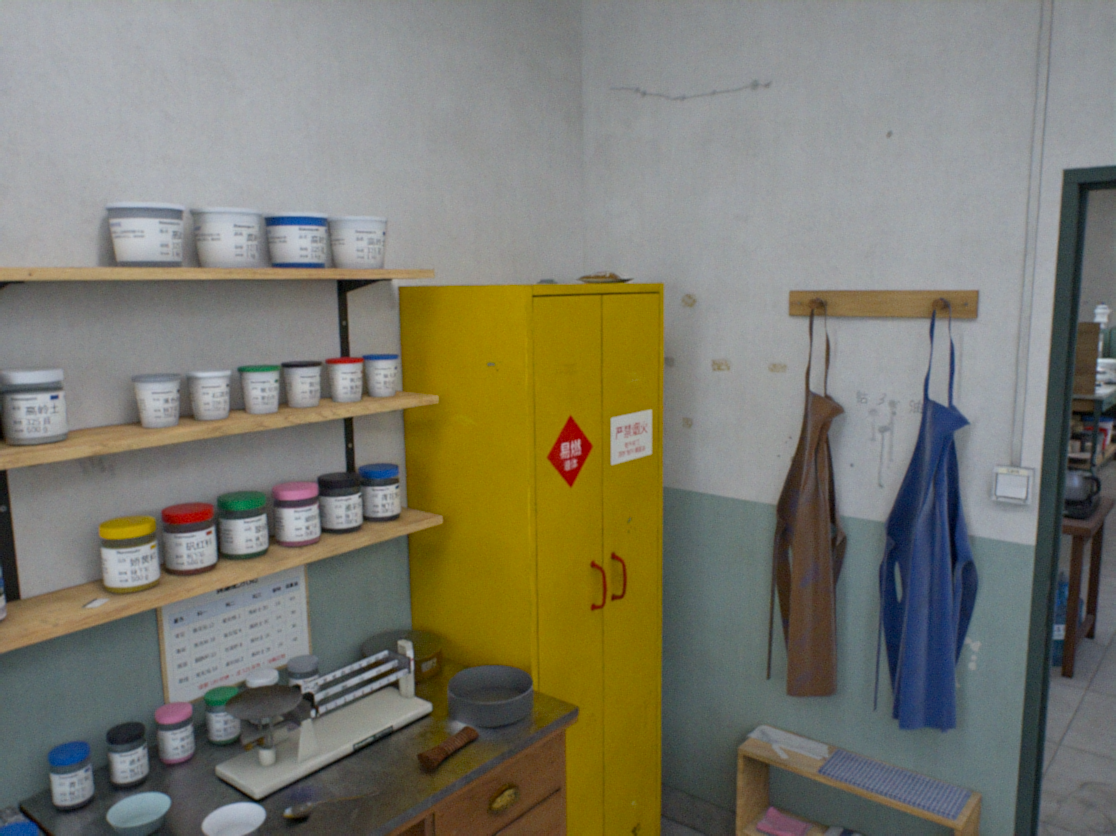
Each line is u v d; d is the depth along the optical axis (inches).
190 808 67.29
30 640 60.73
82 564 70.65
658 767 108.62
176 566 71.76
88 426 70.06
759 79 98.63
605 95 111.51
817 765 98.66
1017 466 86.98
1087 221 389.70
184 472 76.59
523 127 105.71
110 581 67.80
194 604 78.05
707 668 112.92
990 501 89.14
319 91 83.60
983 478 89.28
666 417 111.96
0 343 64.74
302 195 83.18
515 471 85.68
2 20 63.01
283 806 67.41
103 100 68.75
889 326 93.18
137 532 67.68
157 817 63.89
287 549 78.98
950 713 91.19
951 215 88.01
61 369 63.70
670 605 115.26
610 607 97.43
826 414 94.39
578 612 92.90
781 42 96.53
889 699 98.38
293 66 81.24
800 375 100.06
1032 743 89.66
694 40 102.94
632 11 107.57
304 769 71.04
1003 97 83.82
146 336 72.99
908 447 93.55
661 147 107.46
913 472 92.22
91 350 69.72
